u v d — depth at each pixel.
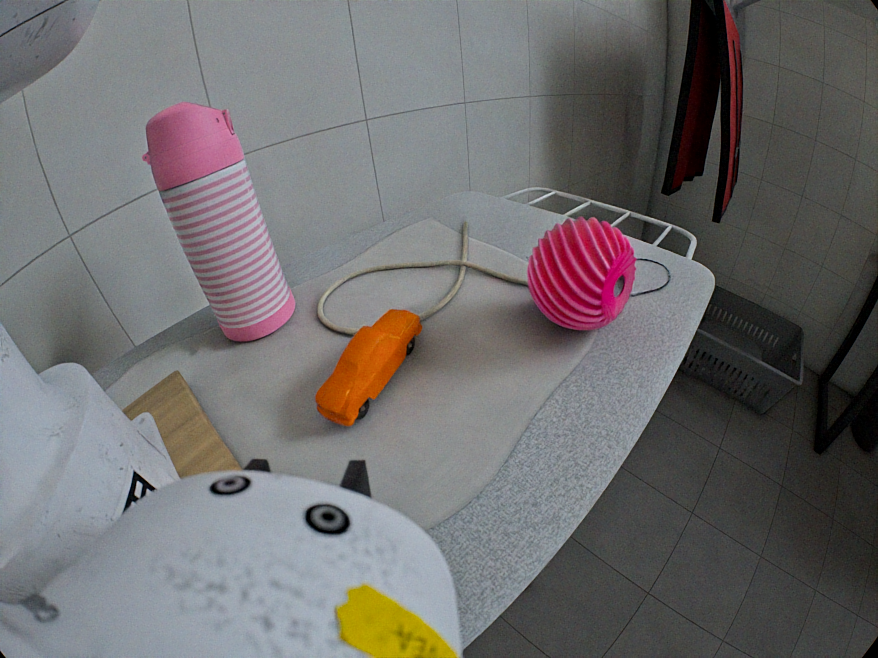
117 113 0.230
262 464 0.083
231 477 0.051
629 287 0.217
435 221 0.422
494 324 0.258
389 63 0.412
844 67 0.445
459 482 0.165
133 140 0.256
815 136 0.720
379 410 0.206
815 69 0.566
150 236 0.313
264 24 0.285
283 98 0.348
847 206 0.720
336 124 0.410
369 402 0.205
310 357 0.249
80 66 0.173
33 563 0.050
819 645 0.288
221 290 0.235
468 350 0.240
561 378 0.210
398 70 0.426
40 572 0.052
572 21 0.601
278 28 0.298
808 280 0.996
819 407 0.925
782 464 0.830
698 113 0.687
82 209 0.244
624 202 1.233
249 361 0.251
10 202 0.174
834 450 0.774
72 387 0.108
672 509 0.843
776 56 0.677
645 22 0.818
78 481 0.080
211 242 0.212
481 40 0.486
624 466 0.991
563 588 0.738
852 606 0.302
